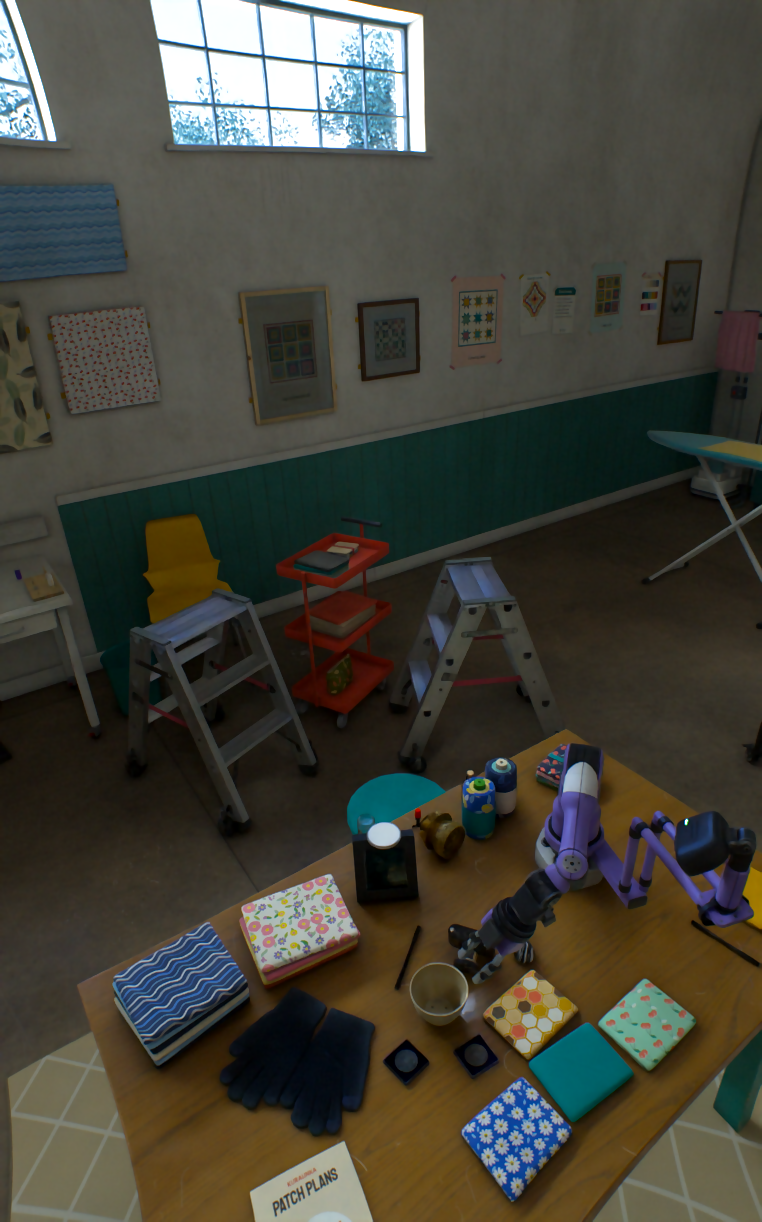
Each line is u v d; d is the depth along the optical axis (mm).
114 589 3642
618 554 4805
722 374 5914
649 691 3312
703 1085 1046
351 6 3260
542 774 1669
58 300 3010
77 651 2984
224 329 3469
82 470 3341
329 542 3237
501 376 4592
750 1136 1624
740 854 907
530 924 1024
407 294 3972
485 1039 1133
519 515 5182
